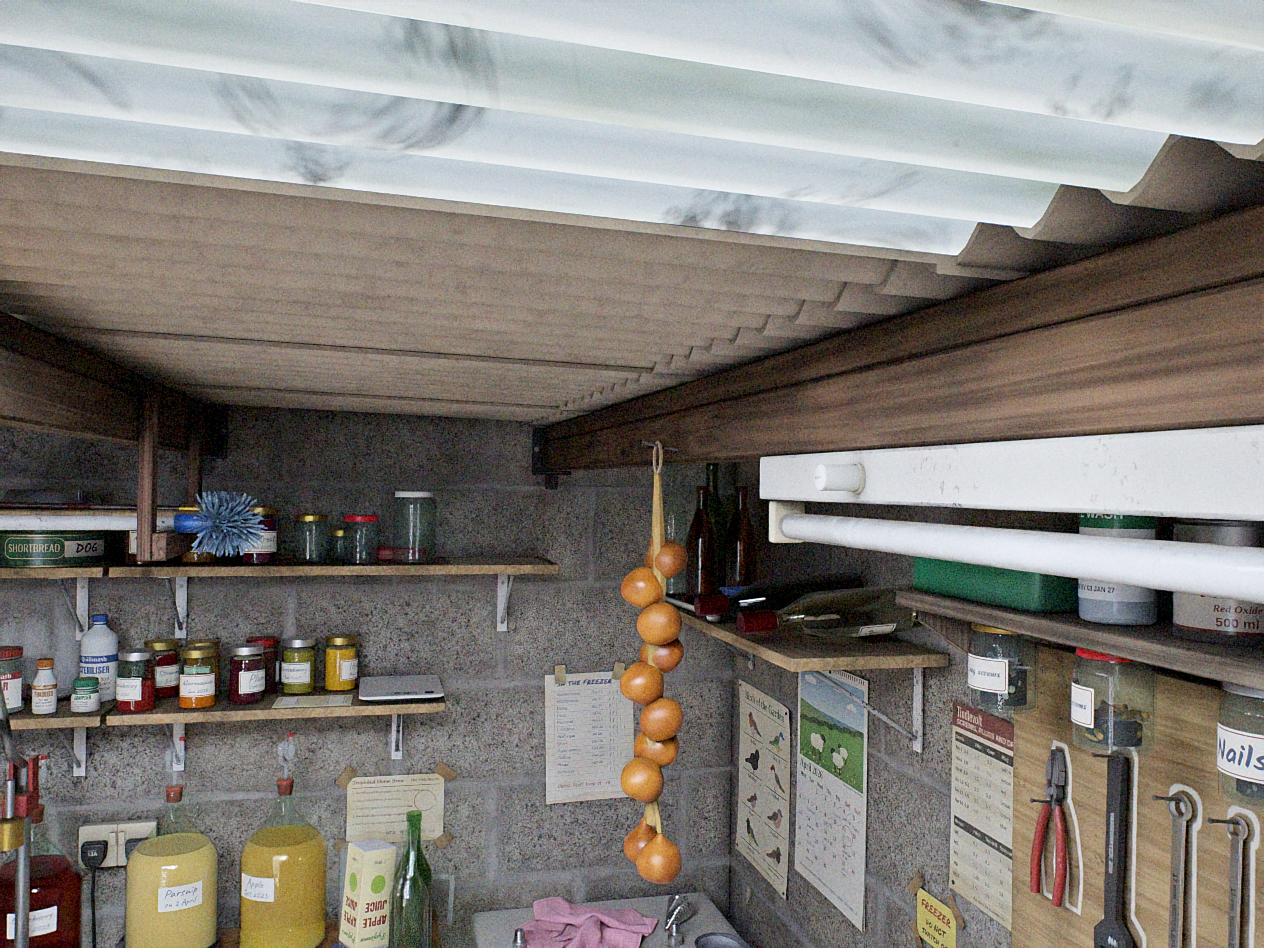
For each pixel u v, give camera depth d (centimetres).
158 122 44.6
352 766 225.0
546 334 100.5
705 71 40.7
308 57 38.2
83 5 35.8
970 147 45.1
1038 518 134.6
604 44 34.7
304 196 53.2
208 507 152.7
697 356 111.0
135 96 43.3
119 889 213.3
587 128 47.2
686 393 128.1
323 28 37.5
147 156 50.5
